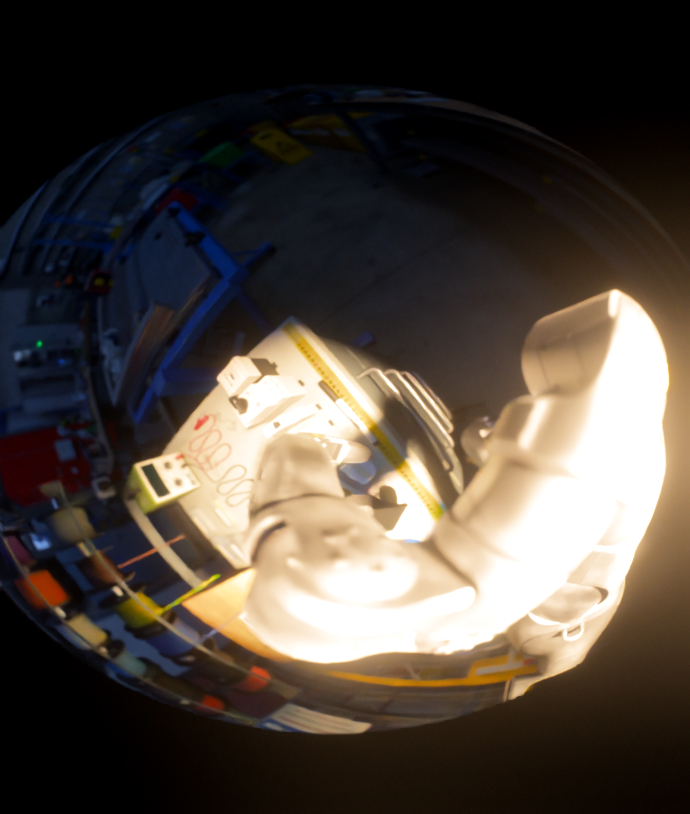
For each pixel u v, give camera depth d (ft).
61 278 5.433
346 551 0.179
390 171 2.690
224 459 1.649
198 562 6.927
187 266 1.462
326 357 1.166
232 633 1.163
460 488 1.553
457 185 2.287
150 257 1.808
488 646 0.405
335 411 1.197
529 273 2.460
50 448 6.178
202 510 2.056
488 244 2.609
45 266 4.244
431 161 2.151
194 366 6.094
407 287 3.447
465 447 1.763
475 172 1.892
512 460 0.186
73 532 0.852
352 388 1.138
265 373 1.180
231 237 4.854
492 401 3.242
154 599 4.061
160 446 6.726
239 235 4.724
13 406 7.748
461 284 3.055
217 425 1.624
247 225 4.561
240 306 5.012
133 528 6.238
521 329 2.808
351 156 2.798
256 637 1.211
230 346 5.328
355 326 3.976
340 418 1.192
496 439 0.203
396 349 3.760
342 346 1.646
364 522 0.251
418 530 1.111
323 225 3.753
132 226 3.692
